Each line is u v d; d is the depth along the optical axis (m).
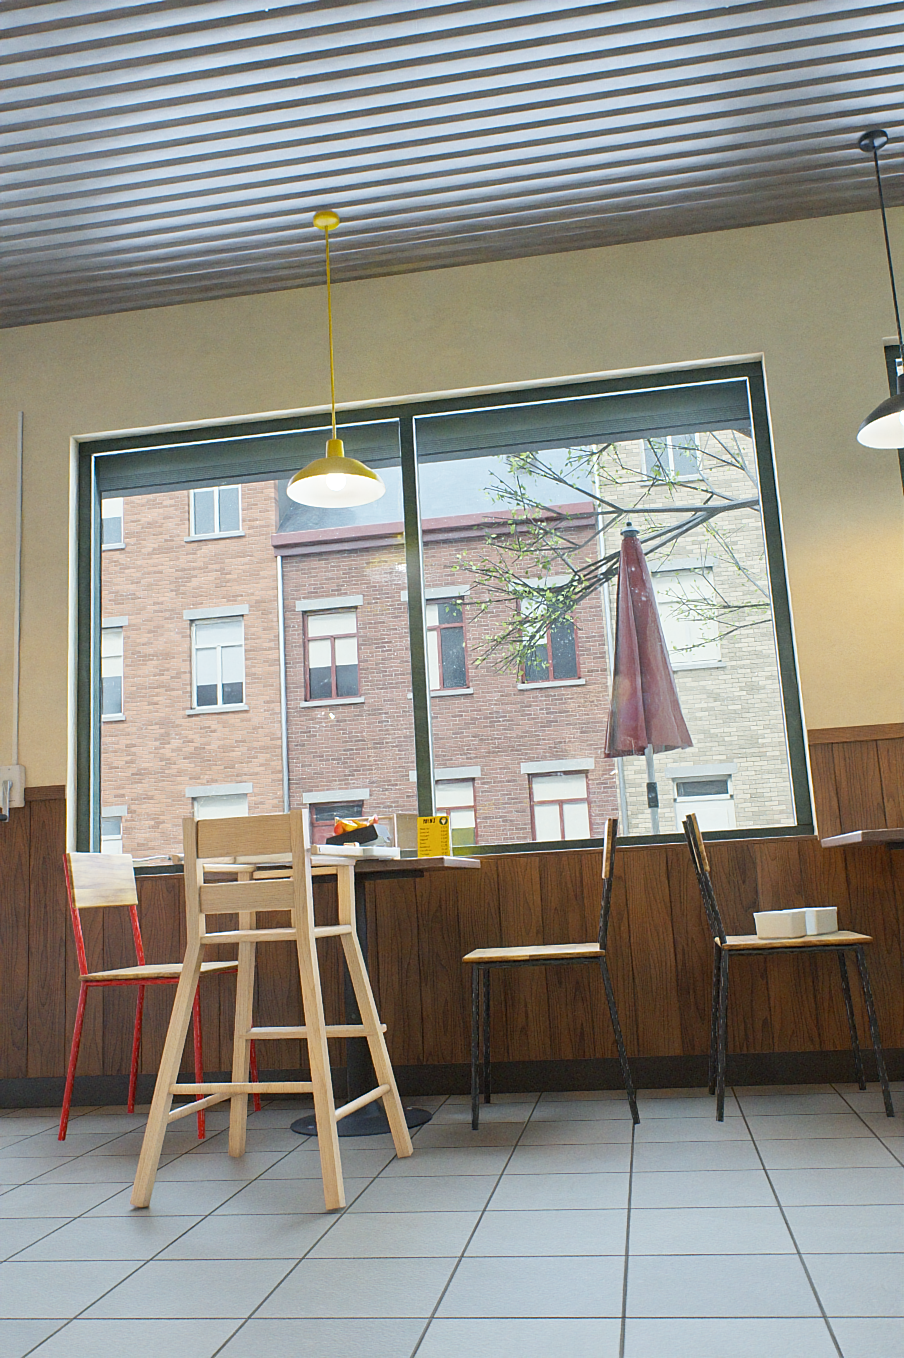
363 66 3.245
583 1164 2.738
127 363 4.433
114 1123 3.601
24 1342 1.803
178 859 2.775
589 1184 2.554
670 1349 1.636
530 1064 3.739
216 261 4.157
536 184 3.808
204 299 4.414
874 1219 2.184
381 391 4.244
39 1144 3.340
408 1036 3.820
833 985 3.640
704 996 3.695
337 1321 1.817
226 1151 3.104
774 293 4.071
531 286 4.223
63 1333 1.832
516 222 4.044
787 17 3.126
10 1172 2.999
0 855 4.161
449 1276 1.999
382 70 3.246
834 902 3.683
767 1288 1.854
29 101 3.303
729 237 4.134
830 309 4.028
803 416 3.977
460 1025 3.800
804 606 3.862
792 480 3.944
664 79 3.342
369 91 3.335
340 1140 3.161
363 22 3.073
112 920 4.051
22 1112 3.895
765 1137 2.909
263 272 4.268
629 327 4.135
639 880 3.791
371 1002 2.936
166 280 4.265
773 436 3.981
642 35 3.163
